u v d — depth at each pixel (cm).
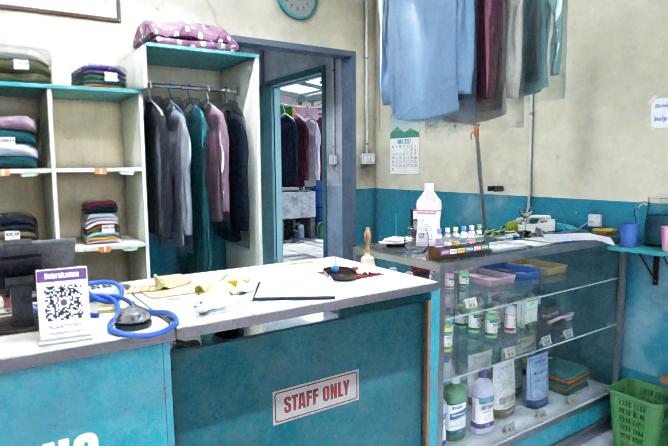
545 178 284.5
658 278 239.4
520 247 205.9
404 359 176.7
